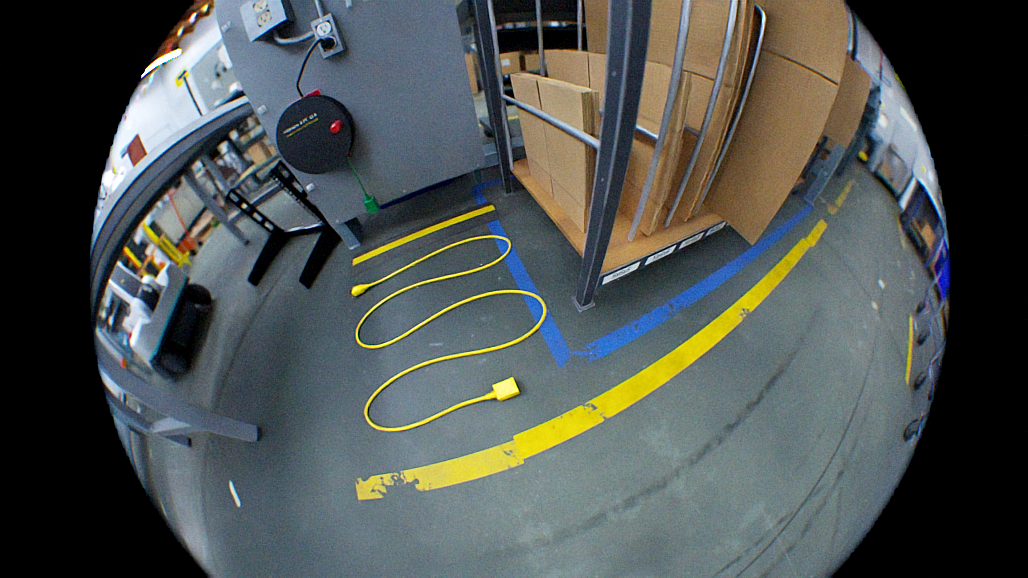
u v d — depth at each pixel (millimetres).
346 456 388
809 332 421
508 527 310
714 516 253
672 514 281
